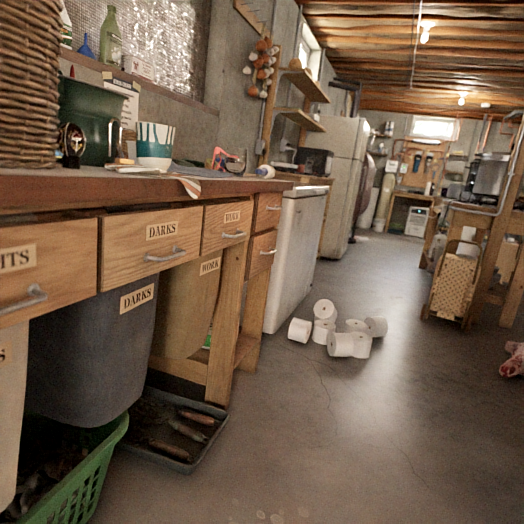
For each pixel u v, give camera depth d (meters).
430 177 7.253
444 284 2.663
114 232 0.630
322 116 3.966
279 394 1.615
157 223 0.741
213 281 1.184
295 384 1.708
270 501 1.094
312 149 3.635
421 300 3.247
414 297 3.306
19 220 0.515
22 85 0.473
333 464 1.267
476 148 6.928
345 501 1.129
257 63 2.417
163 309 1.089
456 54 3.895
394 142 7.348
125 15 1.565
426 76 4.806
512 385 1.979
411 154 7.193
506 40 3.433
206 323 1.221
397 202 7.555
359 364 1.974
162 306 1.089
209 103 2.270
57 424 1.076
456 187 3.431
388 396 1.716
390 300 3.126
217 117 2.248
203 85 2.241
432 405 1.693
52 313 0.757
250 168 2.903
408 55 4.108
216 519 1.016
